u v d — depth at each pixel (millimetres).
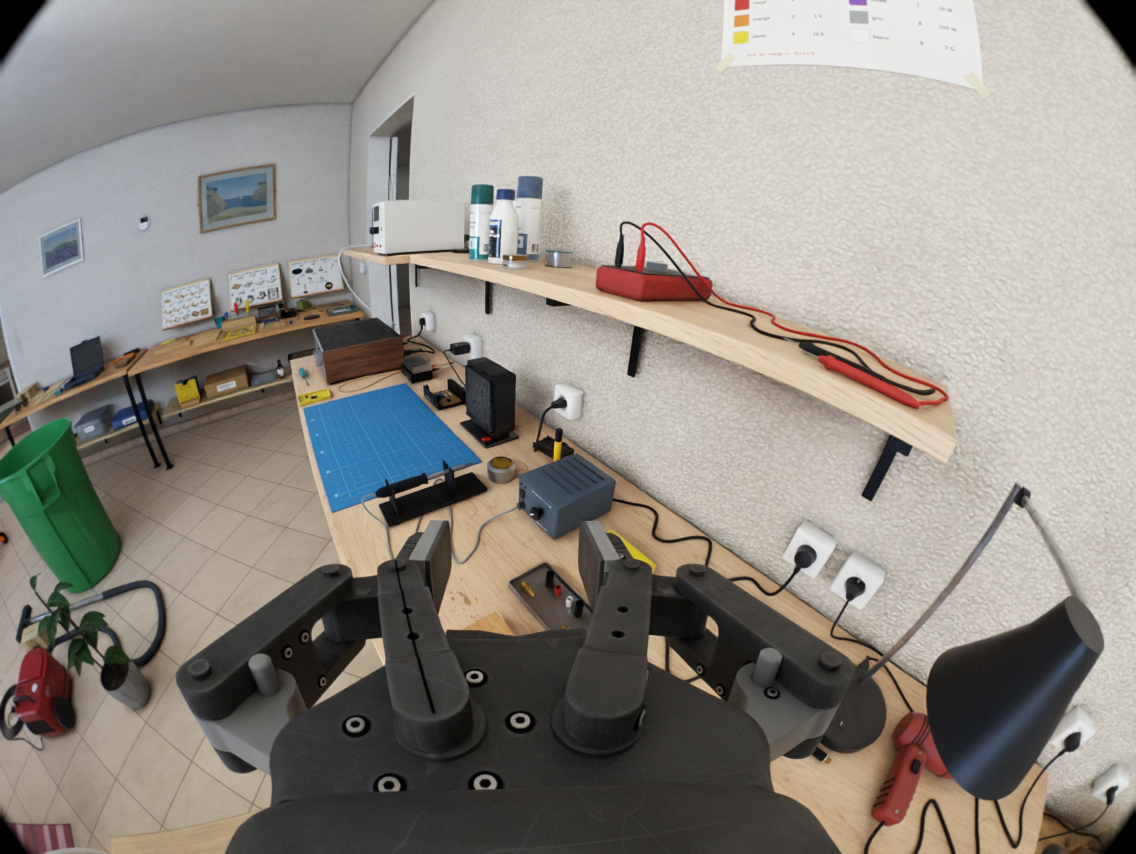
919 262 340
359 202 2283
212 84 1042
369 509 720
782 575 633
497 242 691
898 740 315
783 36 329
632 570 105
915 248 338
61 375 1312
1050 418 235
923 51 193
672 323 387
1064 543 221
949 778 234
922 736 289
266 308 2497
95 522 1031
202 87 1016
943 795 227
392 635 63
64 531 804
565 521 691
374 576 102
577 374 946
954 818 185
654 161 602
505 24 734
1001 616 303
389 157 2149
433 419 1054
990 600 321
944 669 143
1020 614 275
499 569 633
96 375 1377
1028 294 228
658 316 398
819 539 531
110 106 587
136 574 1152
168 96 896
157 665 852
